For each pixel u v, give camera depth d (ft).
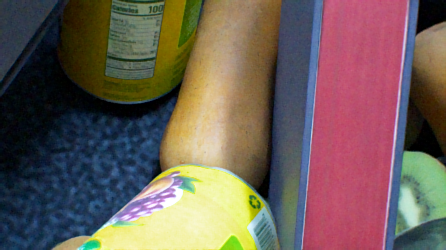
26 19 1.368
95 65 1.767
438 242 1.448
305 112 1.301
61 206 1.823
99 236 1.407
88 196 1.830
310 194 1.331
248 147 1.693
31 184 1.836
